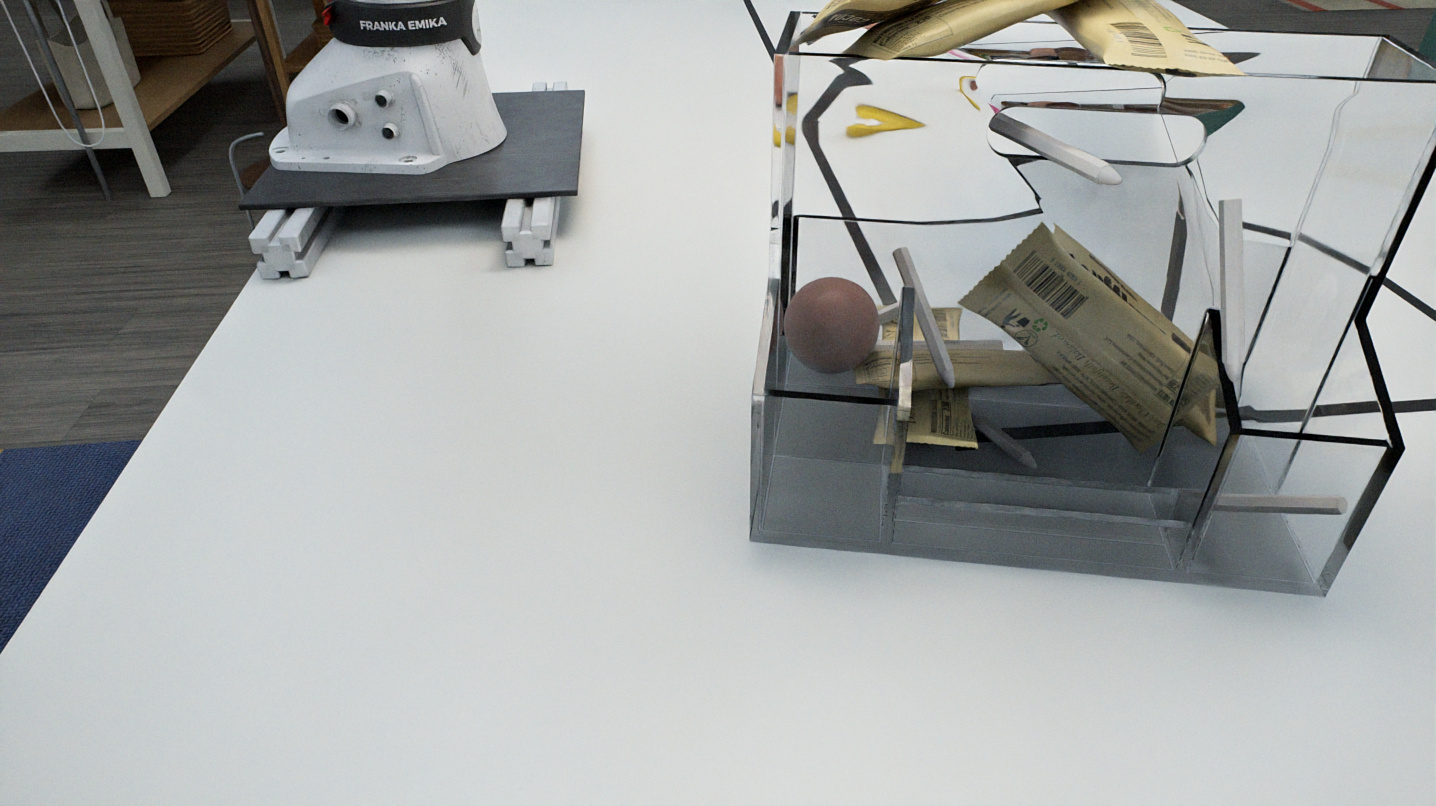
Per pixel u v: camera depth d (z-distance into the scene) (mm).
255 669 468
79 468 1769
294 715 446
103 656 474
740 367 690
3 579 1539
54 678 463
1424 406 652
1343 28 4481
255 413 643
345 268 816
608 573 522
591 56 1348
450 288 786
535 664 471
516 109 1016
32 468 1770
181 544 539
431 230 877
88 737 436
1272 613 498
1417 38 4333
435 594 509
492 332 729
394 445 614
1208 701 453
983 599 506
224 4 3539
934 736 437
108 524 553
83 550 535
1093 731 439
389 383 672
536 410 646
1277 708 450
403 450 610
